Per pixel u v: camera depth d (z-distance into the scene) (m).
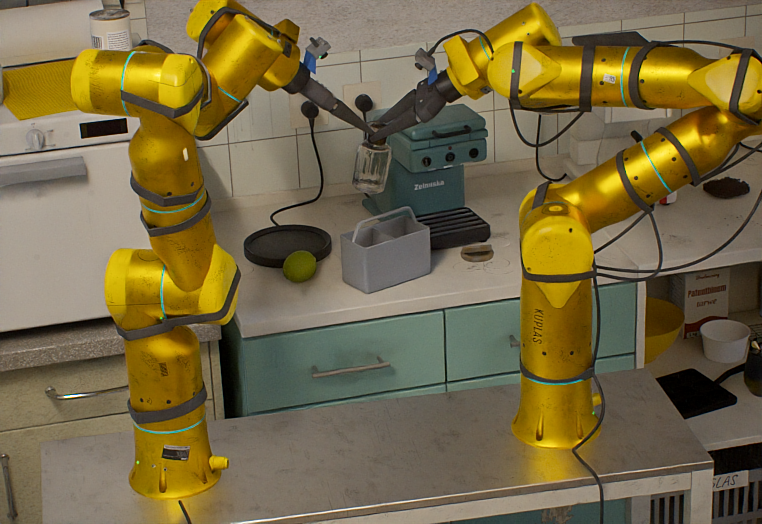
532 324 3.099
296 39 3.219
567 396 3.137
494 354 3.593
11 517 3.489
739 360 4.155
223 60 3.051
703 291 4.228
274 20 3.834
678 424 3.222
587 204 3.088
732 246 3.665
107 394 3.435
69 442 3.253
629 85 3.025
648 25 4.051
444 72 3.301
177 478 3.056
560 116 4.084
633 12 4.037
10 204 3.262
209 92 2.947
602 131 3.976
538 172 4.088
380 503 3.019
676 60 3.000
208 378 3.525
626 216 3.090
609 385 3.367
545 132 4.090
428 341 3.543
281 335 3.459
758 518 4.193
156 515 3.013
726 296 4.255
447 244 3.698
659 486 3.104
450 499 3.036
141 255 2.950
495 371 3.609
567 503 3.084
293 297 3.527
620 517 3.828
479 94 3.286
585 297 3.077
